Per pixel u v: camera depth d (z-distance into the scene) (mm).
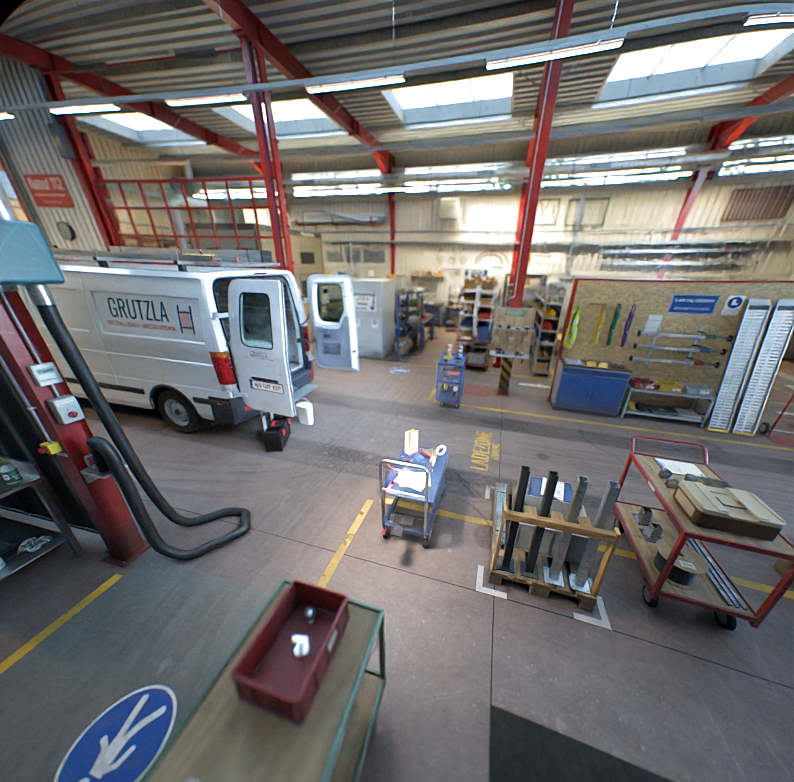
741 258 9969
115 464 2294
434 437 4783
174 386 4345
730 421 5053
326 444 4538
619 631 2306
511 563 2620
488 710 1887
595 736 1814
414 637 2226
